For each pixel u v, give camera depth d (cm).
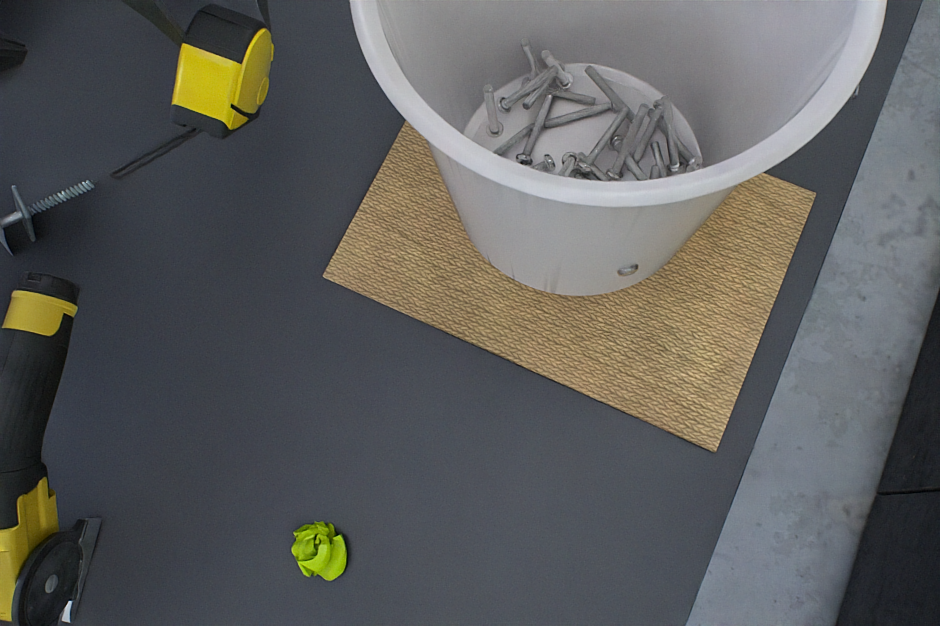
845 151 65.2
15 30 72.7
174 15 72.2
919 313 135.1
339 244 64.9
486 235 54.7
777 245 62.9
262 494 60.3
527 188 37.0
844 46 38.6
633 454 59.6
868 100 66.3
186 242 66.1
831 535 126.4
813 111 37.2
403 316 63.4
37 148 69.3
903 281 136.7
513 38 62.9
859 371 133.1
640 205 36.7
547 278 58.0
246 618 57.9
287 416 61.8
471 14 57.1
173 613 58.3
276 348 63.3
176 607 58.4
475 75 63.3
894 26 68.0
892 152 143.2
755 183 64.4
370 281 63.9
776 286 62.0
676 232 48.7
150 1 50.1
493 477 59.7
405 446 60.7
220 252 65.7
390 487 59.9
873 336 134.5
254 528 59.6
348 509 59.6
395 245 64.6
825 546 126.0
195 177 67.7
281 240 65.7
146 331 64.2
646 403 60.1
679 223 46.4
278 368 62.8
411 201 65.6
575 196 36.7
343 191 66.6
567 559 57.8
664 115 61.3
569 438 60.2
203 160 68.1
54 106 70.3
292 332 63.6
